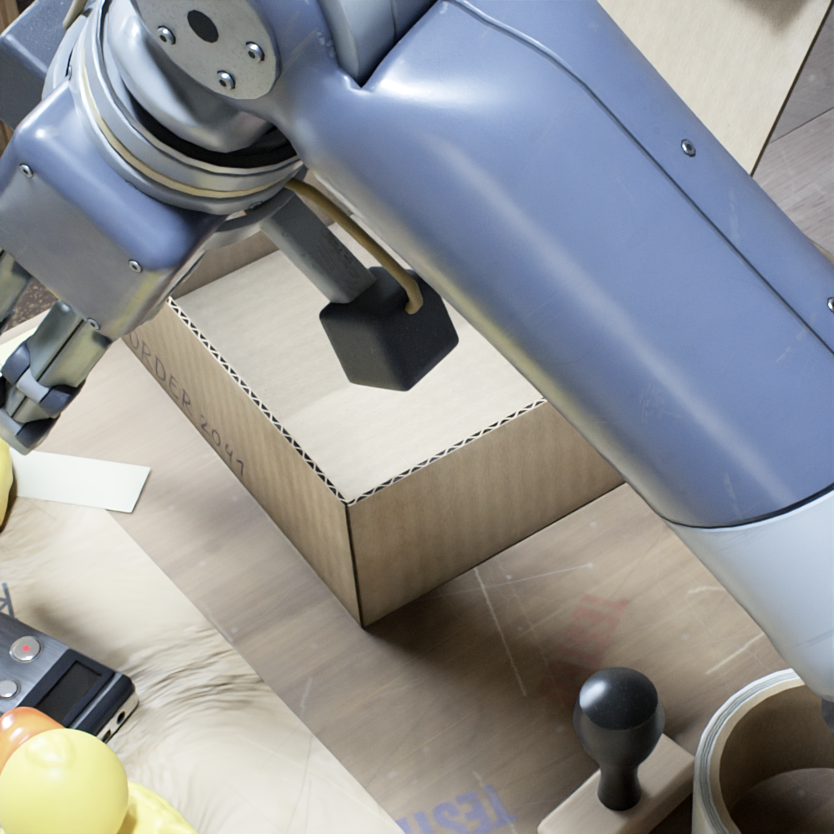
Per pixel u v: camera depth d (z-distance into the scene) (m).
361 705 0.798
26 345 0.630
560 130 0.457
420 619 0.823
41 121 0.536
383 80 0.457
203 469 0.883
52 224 0.552
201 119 0.496
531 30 0.464
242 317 0.938
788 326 0.469
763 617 0.497
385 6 0.456
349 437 0.885
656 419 0.473
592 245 0.461
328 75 0.458
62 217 0.546
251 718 0.796
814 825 0.750
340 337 0.566
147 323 0.889
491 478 0.810
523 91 0.456
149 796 0.738
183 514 0.867
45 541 0.862
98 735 0.785
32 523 0.869
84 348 0.608
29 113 0.542
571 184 0.458
